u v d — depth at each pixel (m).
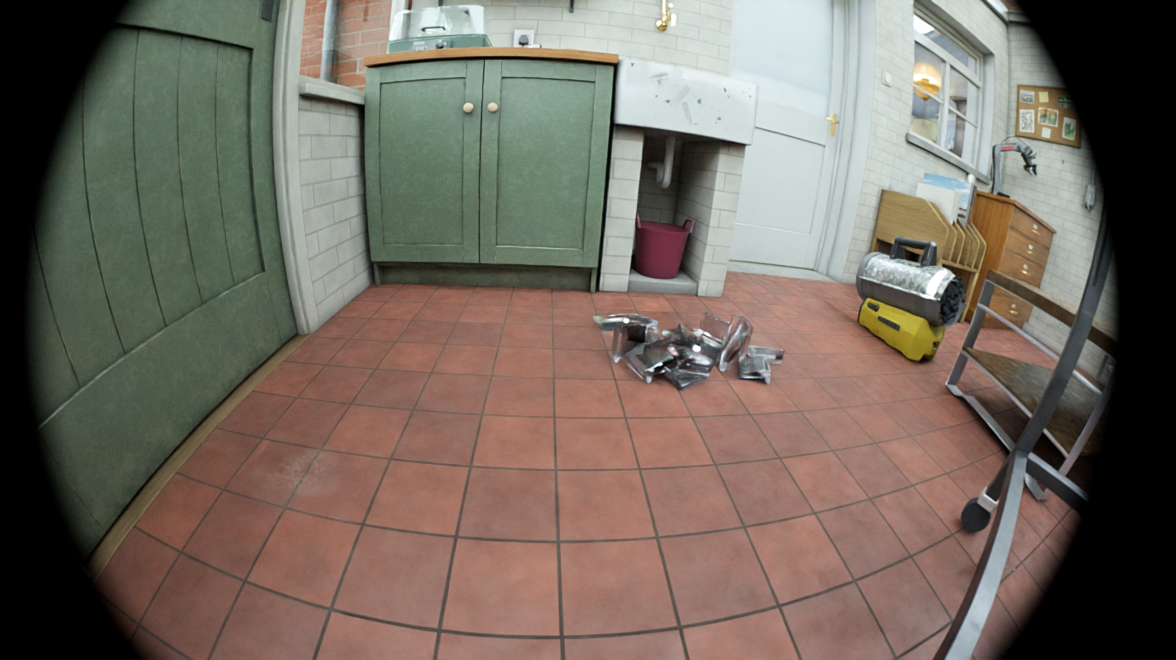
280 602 0.327
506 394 0.844
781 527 0.520
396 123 1.169
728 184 1.372
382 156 1.213
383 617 0.355
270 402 0.702
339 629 0.322
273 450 0.577
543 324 1.201
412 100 1.140
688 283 1.553
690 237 1.648
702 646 0.350
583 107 1.194
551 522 0.538
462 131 1.204
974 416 0.757
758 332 1.254
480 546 0.484
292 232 0.888
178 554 0.316
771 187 2.080
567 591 0.429
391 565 0.430
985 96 1.546
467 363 0.953
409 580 0.414
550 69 1.126
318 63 1.408
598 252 1.409
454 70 1.103
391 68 1.075
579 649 0.352
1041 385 0.609
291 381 0.788
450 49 1.051
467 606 0.394
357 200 1.256
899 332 1.137
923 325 1.035
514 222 1.352
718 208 1.411
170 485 0.419
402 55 1.041
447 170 1.257
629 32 1.476
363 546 0.447
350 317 1.148
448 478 0.600
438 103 1.154
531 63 1.113
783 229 2.195
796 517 0.536
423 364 0.929
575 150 1.257
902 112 1.602
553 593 0.425
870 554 0.438
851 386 0.935
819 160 2.006
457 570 0.442
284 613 0.315
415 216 1.317
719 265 1.511
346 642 0.309
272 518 0.445
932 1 1.225
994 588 0.168
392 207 1.295
